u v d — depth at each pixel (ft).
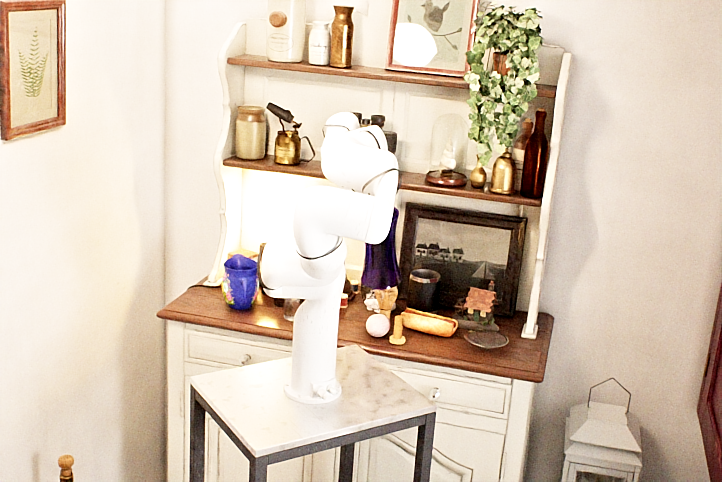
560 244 8.305
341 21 7.719
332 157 5.429
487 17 7.275
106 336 8.379
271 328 7.647
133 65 8.172
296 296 6.102
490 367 7.232
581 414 8.205
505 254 8.238
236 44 8.176
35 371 7.323
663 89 7.719
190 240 9.225
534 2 7.779
